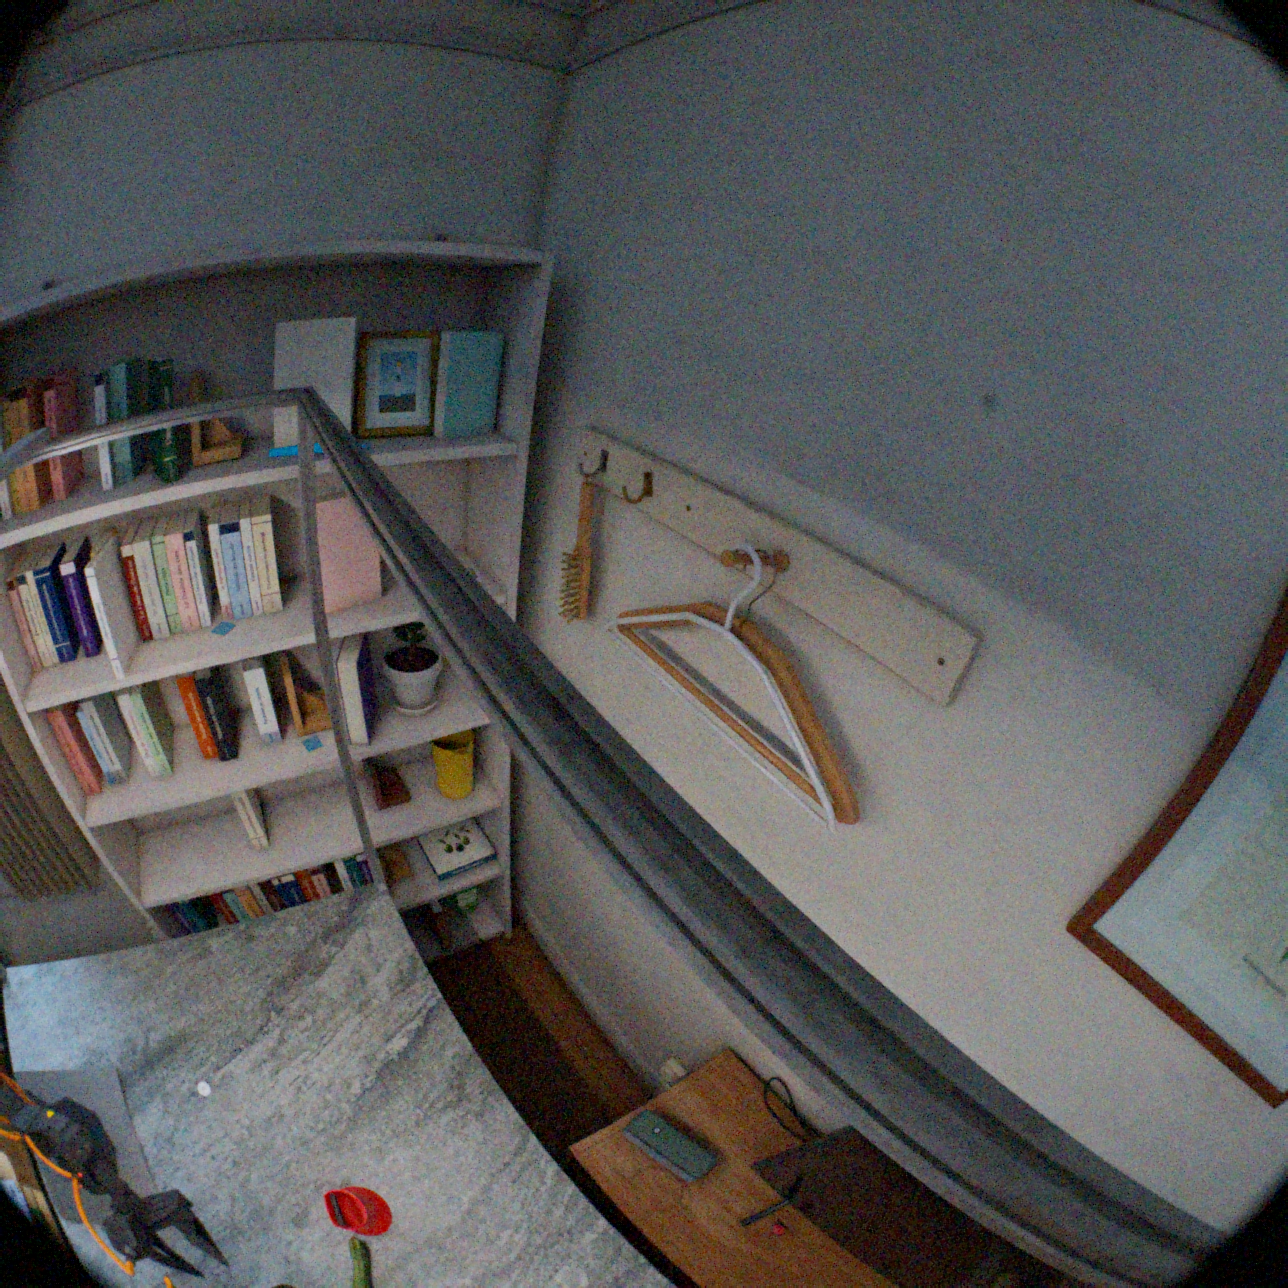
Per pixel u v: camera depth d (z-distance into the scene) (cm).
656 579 83.9
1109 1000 34.2
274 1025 68.0
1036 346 35.6
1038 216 30.4
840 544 57.7
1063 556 38.5
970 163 33.1
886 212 42.2
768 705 70.6
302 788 117.8
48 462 48.2
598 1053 136.8
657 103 59.8
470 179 78.1
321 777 120.2
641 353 76.3
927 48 29.0
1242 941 21.3
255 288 64.9
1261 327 17.0
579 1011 148.8
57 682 54.5
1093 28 13.3
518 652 17.4
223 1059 57.1
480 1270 39.1
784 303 55.5
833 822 54.3
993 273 36.3
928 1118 6.4
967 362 41.4
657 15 50.3
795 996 8.9
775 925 10.5
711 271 62.4
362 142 62.2
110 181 35.3
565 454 97.4
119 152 32.8
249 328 68.0
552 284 90.9
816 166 46.0
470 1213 48.8
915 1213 35.0
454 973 151.4
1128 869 33.4
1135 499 31.9
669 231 65.9
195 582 72.8
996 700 46.0
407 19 48.8
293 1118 53.7
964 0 21.8
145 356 57.3
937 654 48.9
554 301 91.4
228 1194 33.8
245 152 50.2
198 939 75.7
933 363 44.2
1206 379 23.4
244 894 97.1
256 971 75.8
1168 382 26.6
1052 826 41.7
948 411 44.4
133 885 75.2
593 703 105.8
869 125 39.0
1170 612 30.7
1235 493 23.8
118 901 91.5
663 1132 67.9
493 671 16.3
